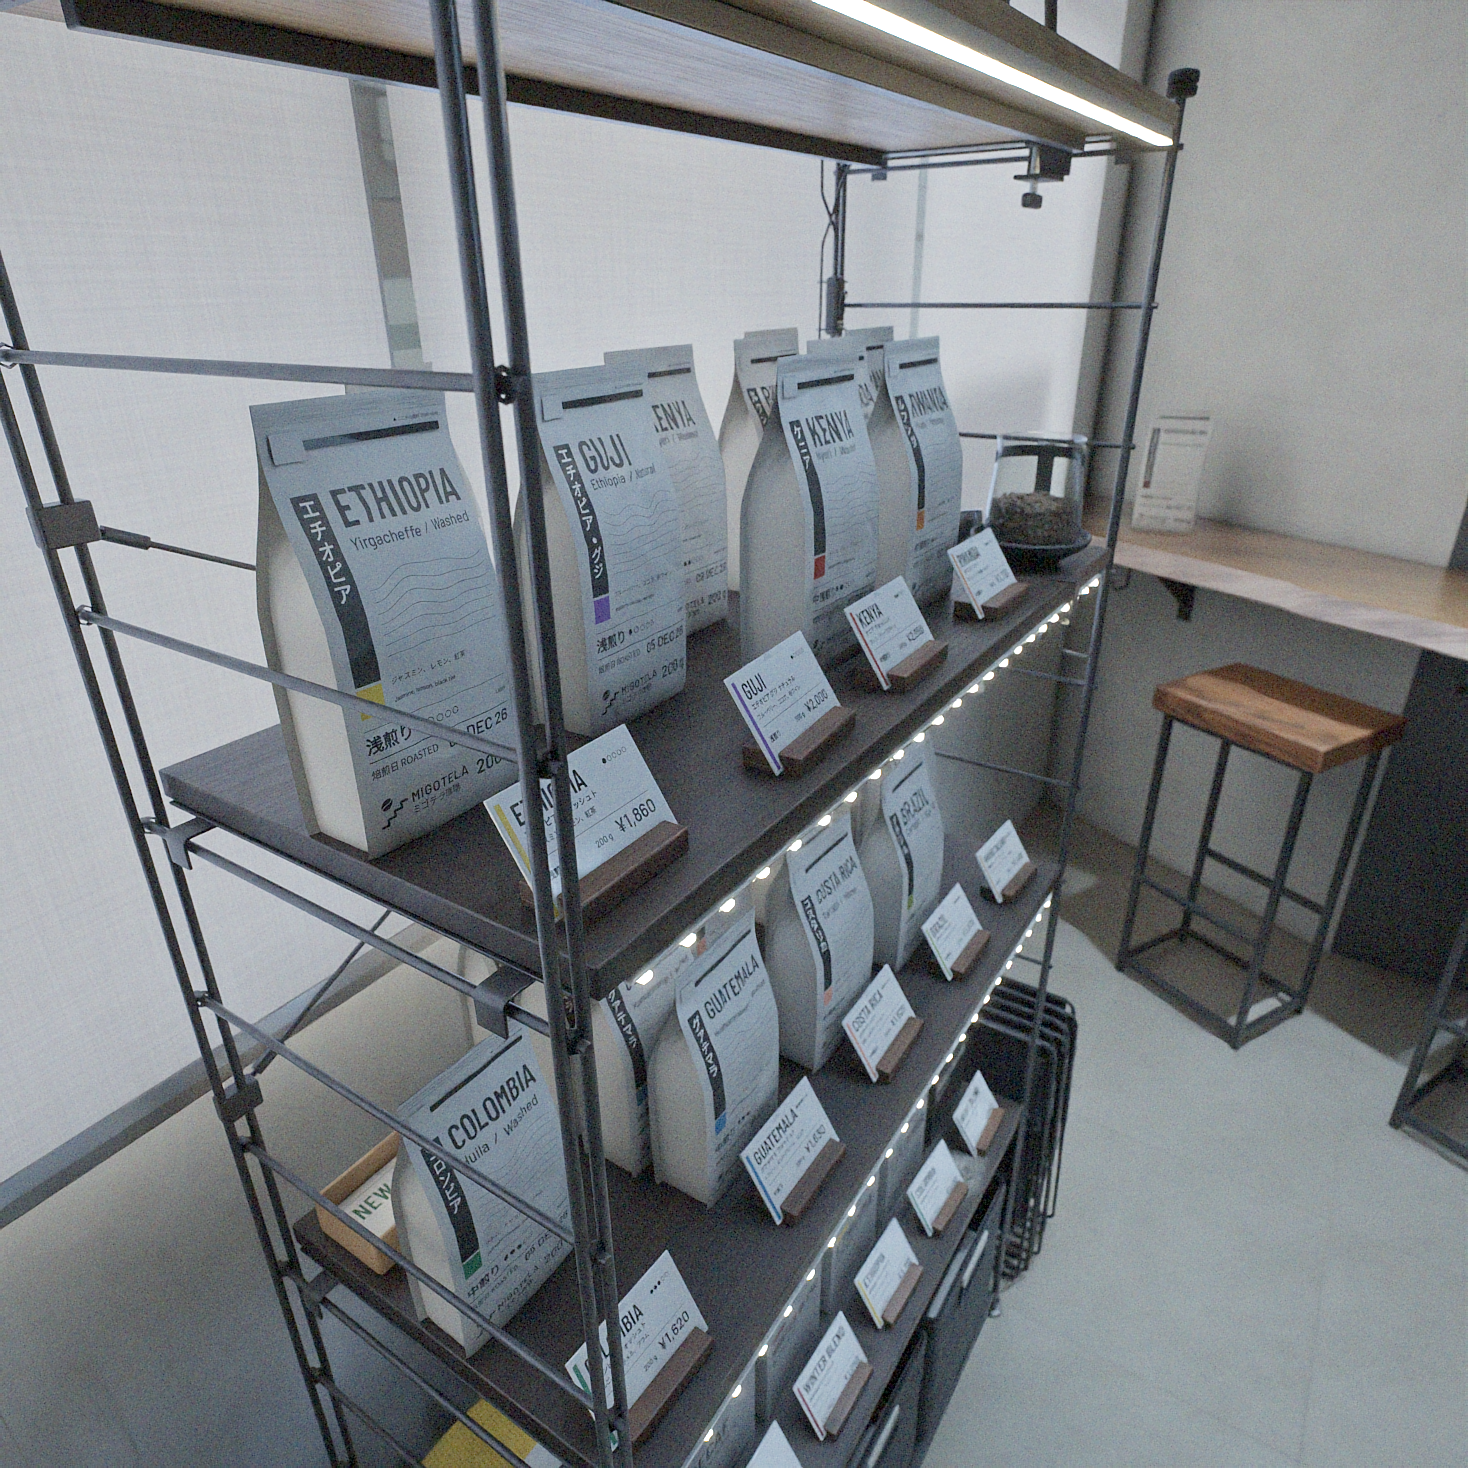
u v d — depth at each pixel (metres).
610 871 0.449
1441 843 2.133
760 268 1.063
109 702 0.600
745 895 0.968
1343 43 1.904
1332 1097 1.942
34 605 0.554
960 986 0.985
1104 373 2.540
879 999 0.905
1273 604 1.874
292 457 0.422
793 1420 0.981
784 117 0.762
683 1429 0.609
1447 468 1.910
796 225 1.101
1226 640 2.405
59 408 0.543
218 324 0.603
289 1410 0.959
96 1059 0.645
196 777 0.569
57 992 0.614
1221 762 2.188
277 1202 0.720
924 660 0.690
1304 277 2.062
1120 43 1.870
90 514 0.511
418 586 0.468
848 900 0.867
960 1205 1.204
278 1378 0.938
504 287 0.291
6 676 0.551
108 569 0.583
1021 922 1.081
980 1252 1.333
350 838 0.493
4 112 0.493
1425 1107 1.915
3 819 0.566
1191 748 2.562
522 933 0.429
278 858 0.725
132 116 0.540
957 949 1.013
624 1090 0.747
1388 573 1.909
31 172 0.508
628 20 0.471
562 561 0.569
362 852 0.491
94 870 0.616
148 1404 0.822
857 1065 0.879
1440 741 2.064
